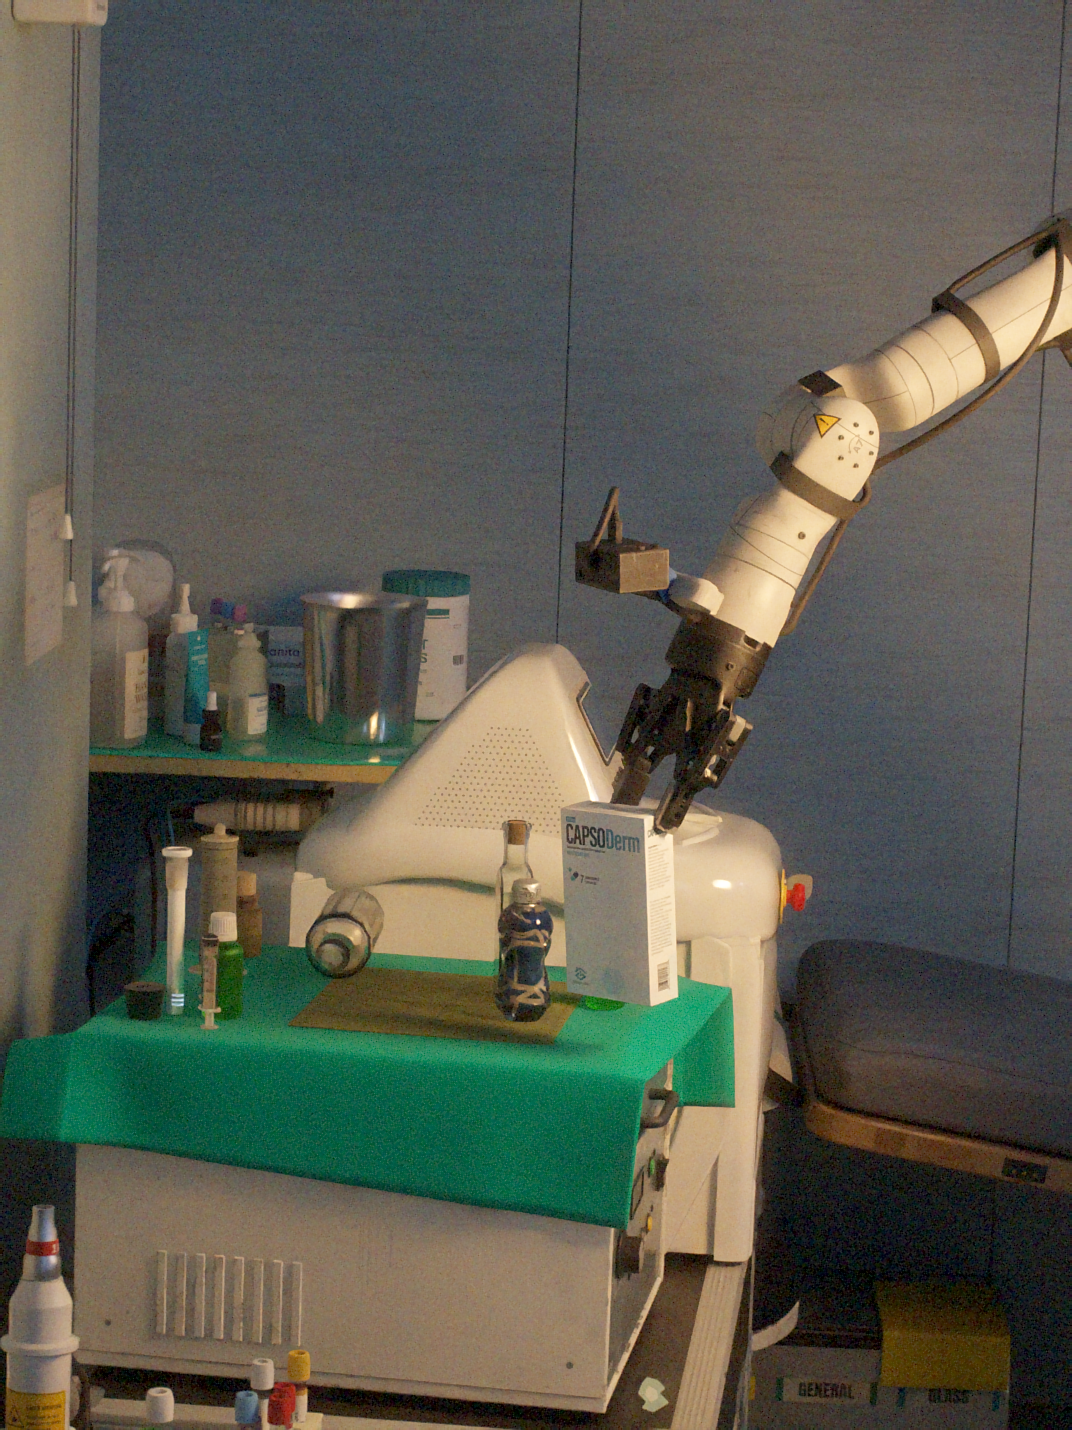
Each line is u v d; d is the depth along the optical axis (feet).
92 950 13.069
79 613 11.430
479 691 10.383
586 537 14.772
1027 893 14.959
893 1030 12.981
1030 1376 15.295
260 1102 9.137
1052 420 14.642
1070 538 14.717
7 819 10.241
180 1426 9.096
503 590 14.818
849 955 14.046
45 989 11.054
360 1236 9.174
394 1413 9.196
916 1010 13.210
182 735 13.103
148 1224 9.268
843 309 14.593
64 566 11.087
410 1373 9.208
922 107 14.455
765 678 14.846
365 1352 9.220
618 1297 9.343
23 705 10.435
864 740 14.875
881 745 14.877
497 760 10.355
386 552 14.806
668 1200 10.467
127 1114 9.211
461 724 10.366
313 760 12.700
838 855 14.956
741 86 14.462
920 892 14.972
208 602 14.860
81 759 11.599
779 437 9.061
